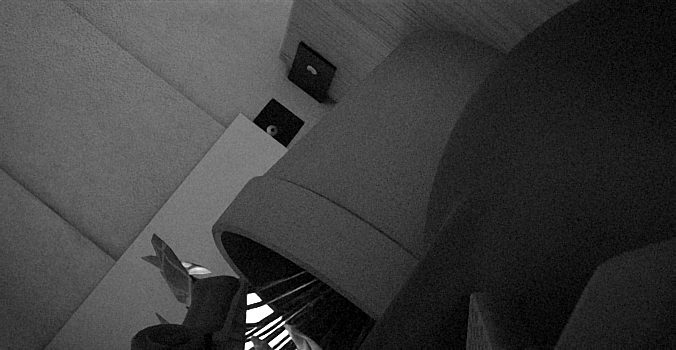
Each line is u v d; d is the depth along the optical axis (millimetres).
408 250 483
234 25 783
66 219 714
